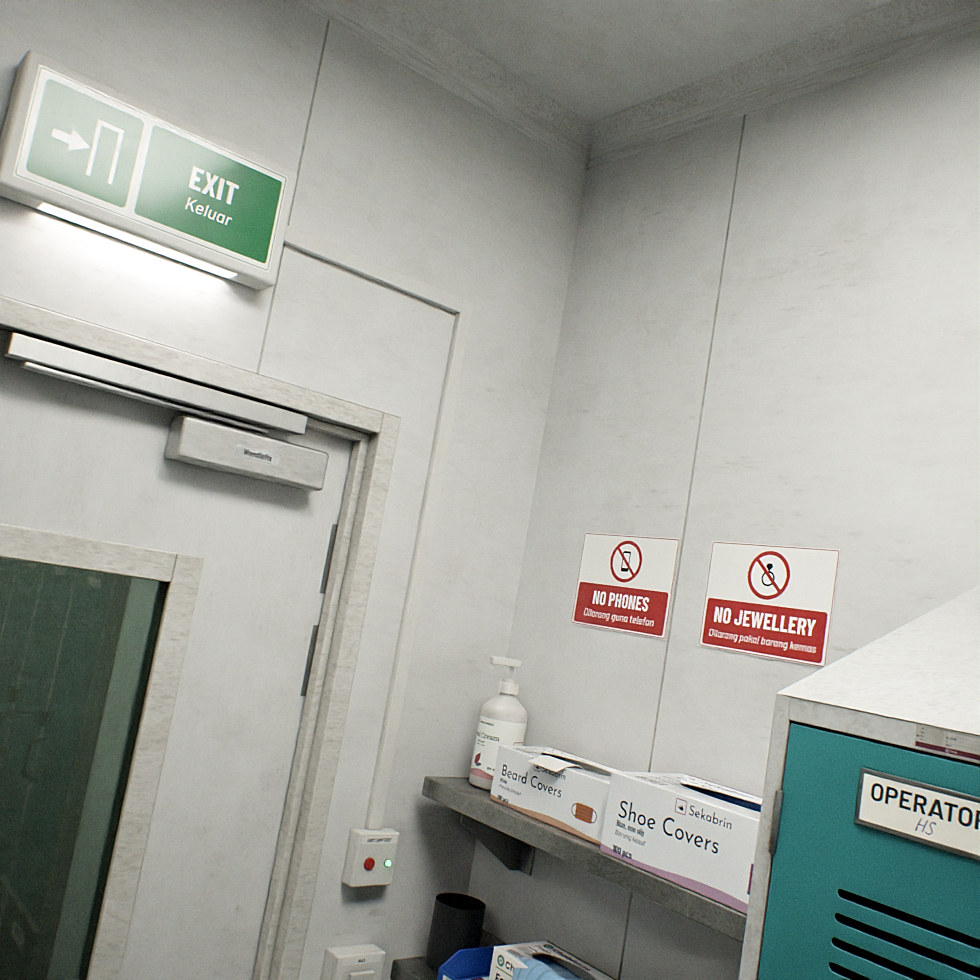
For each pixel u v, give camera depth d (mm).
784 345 1338
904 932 683
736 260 1437
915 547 1133
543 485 1671
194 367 1296
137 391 1266
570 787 1292
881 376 1213
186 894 1360
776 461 1308
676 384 1479
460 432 1585
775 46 1388
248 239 1293
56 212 1166
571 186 1735
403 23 1472
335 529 1501
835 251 1304
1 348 1201
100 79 1218
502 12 1418
